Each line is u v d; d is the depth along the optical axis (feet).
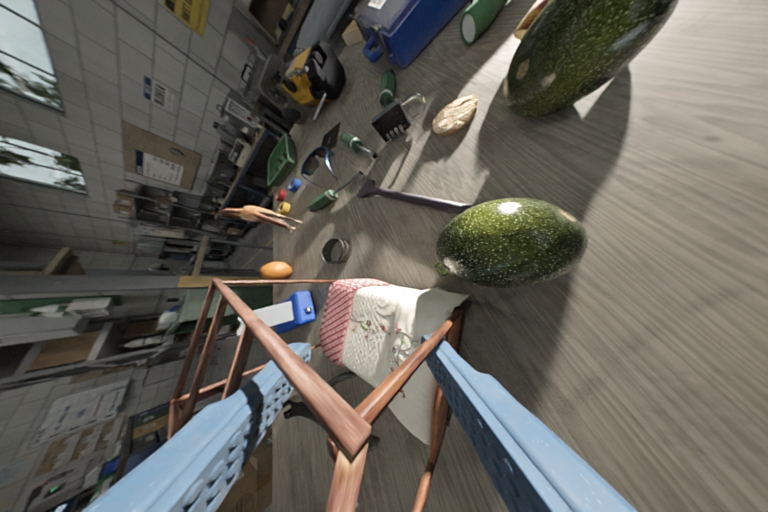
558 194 0.467
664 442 0.301
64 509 4.628
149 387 11.249
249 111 6.526
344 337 0.558
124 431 6.618
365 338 0.513
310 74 1.427
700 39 0.378
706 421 0.284
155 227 11.086
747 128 0.320
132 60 5.331
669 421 0.303
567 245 0.243
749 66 0.334
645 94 0.410
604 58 0.340
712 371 0.290
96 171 7.981
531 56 0.382
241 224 11.678
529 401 0.412
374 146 1.068
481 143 0.638
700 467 0.278
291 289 1.322
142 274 4.729
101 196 9.152
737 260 0.298
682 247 0.334
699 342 0.302
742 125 0.324
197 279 3.582
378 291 0.557
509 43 0.660
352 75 1.543
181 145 7.796
